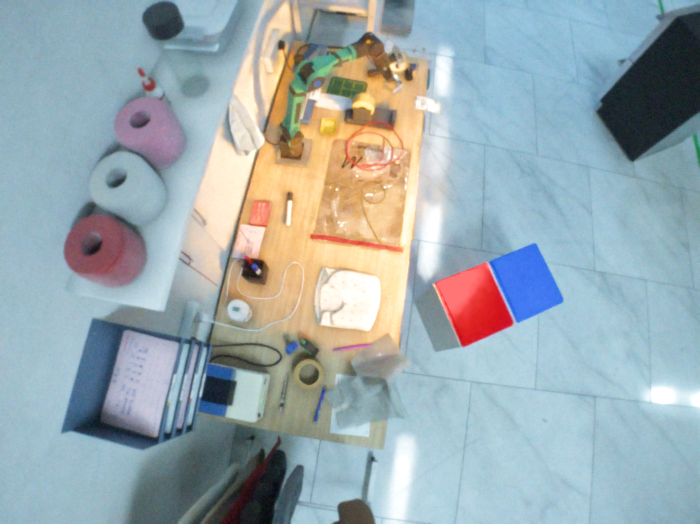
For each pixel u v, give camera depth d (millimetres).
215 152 1165
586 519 1820
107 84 619
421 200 2336
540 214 2331
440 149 2447
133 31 653
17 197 480
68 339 630
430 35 2756
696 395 2014
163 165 659
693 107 1893
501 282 1702
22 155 475
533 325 2126
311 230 1464
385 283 1410
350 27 2084
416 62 1724
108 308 742
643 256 2266
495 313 1661
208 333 1364
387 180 1532
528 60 2716
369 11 1575
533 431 1956
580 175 2425
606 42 2821
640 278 2222
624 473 1889
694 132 2362
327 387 1301
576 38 2816
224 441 1748
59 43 495
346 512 1032
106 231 540
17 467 530
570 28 2849
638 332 2122
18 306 509
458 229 2286
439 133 2484
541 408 1992
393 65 1592
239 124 1180
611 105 2418
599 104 2511
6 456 508
